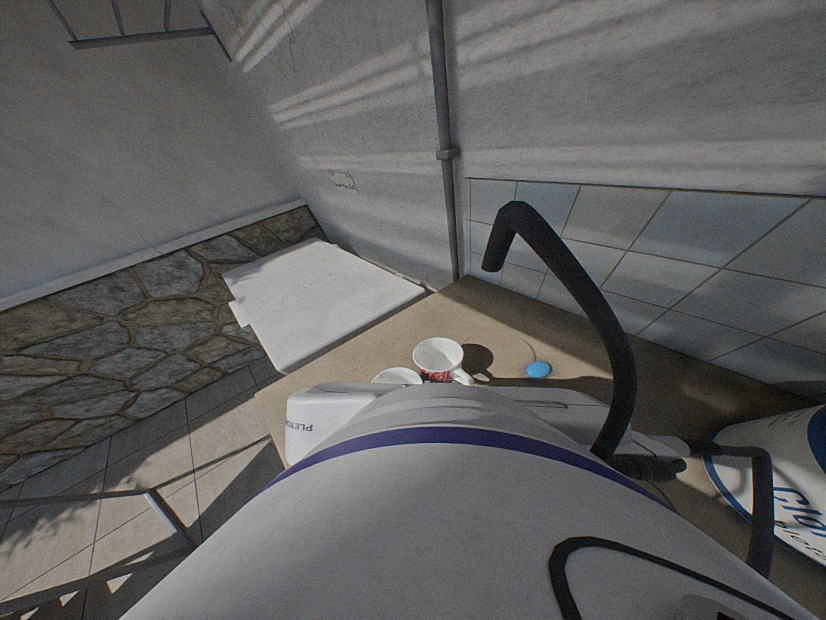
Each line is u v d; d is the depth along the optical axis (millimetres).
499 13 269
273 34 536
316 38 464
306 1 422
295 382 504
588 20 231
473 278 662
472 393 81
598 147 293
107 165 835
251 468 1180
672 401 352
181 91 824
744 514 253
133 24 701
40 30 636
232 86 866
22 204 789
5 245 822
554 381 406
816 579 223
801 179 214
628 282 379
